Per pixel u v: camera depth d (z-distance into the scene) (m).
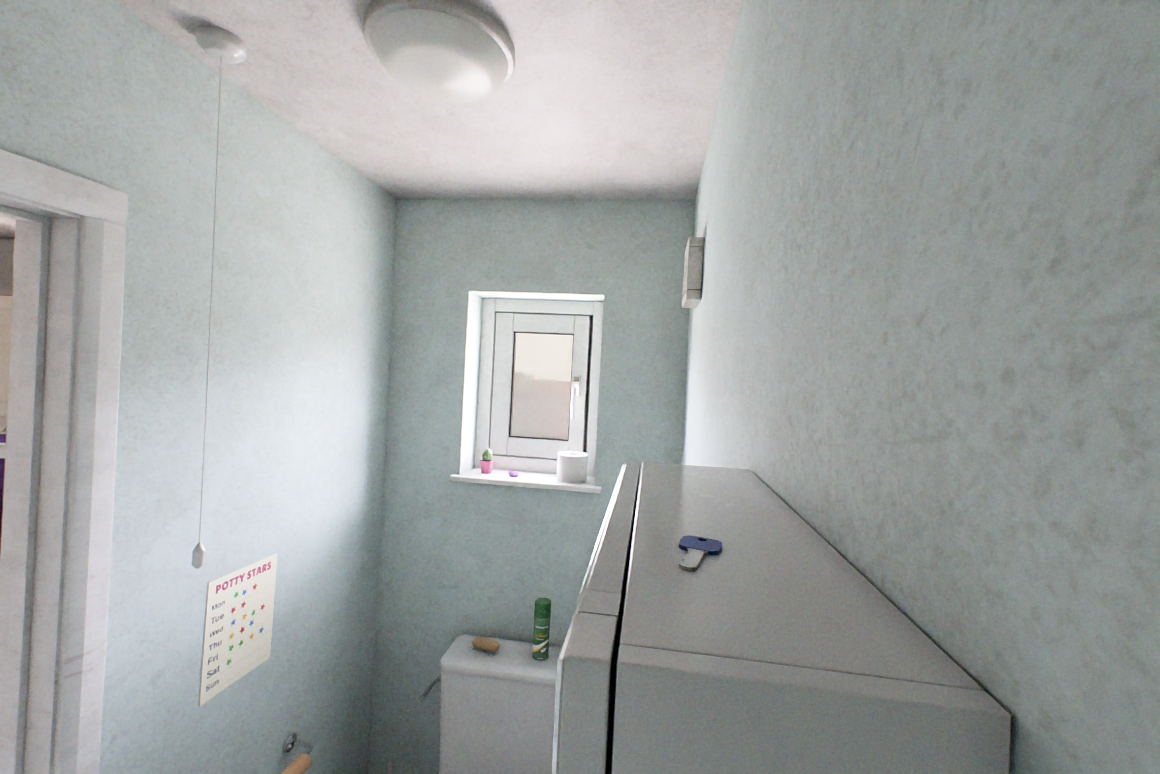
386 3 0.844
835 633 0.191
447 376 1.851
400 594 1.875
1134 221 0.121
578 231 1.784
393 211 1.856
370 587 1.834
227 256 1.155
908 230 0.228
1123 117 0.125
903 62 0.243
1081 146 0.137
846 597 0.224
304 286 1.410
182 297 1.052
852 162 0.301
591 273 1.777
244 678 1.272
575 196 1.755
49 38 0.810
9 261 2.952
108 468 0.911
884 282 0.250
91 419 0.881
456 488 1.845
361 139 1.398
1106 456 0.124
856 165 0.294
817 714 0.155
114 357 0.911
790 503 0.392
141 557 0.996
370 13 0.870
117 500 0.946
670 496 0.399
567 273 1.789
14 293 0.873
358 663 1.783
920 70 0.226
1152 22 0.119
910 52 0.236
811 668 0.167
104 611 0.918
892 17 0.258
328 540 1.576
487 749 1.614
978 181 0.180
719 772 0.159
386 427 1.883
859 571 0.261
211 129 1.100
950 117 0.200
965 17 0.194
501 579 1.822
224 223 1.143
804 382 0.372
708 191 1.232
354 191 1.616
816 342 0.349
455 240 1.847
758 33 0.648
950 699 0.154
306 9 0.895
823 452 0.324
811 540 0.304
